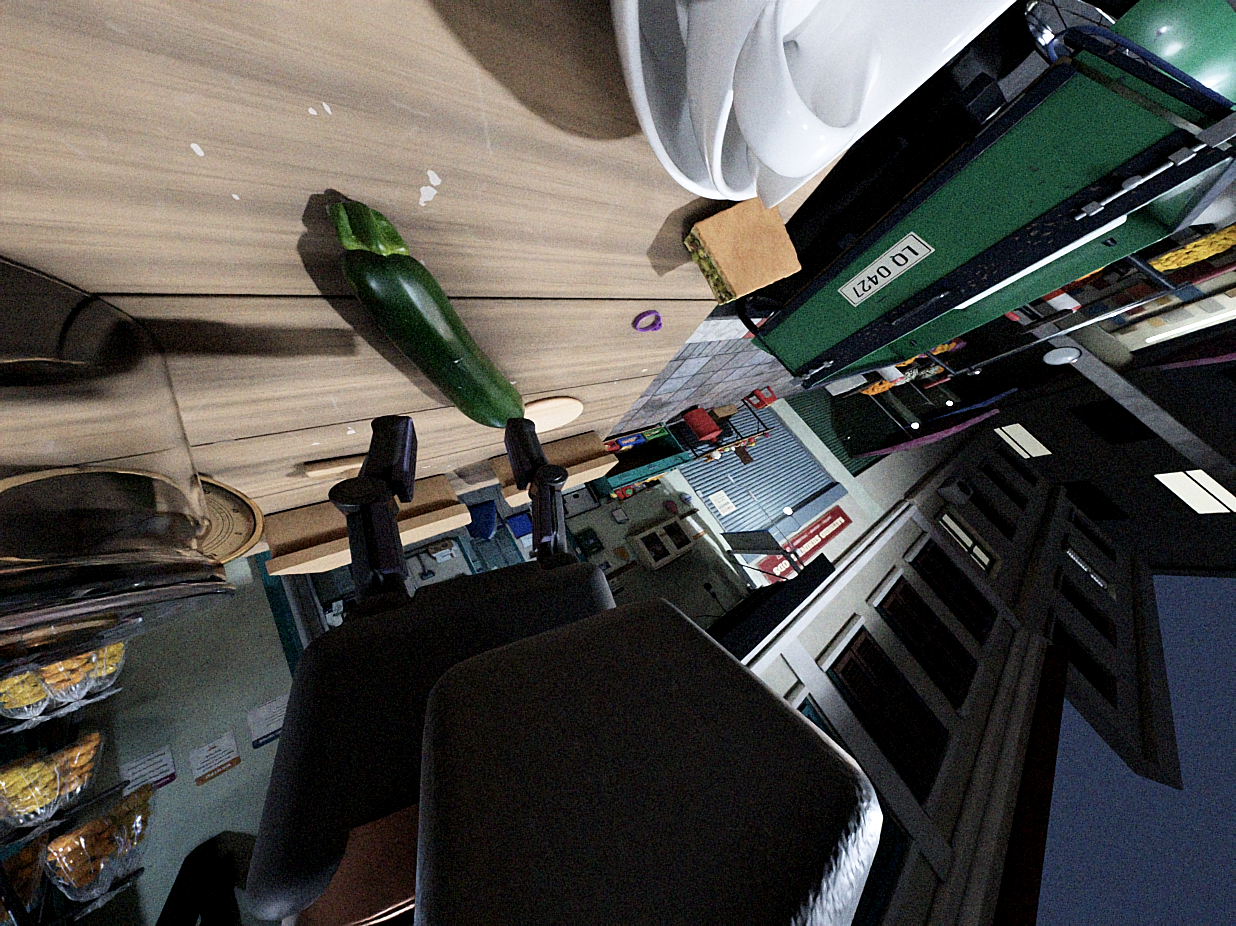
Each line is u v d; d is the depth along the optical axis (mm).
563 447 504
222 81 79
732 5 56
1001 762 3582
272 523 339
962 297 715
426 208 123
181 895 1489
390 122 97
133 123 79
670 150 104
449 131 104
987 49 804
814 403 6460
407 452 117
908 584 4558
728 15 57
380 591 86
